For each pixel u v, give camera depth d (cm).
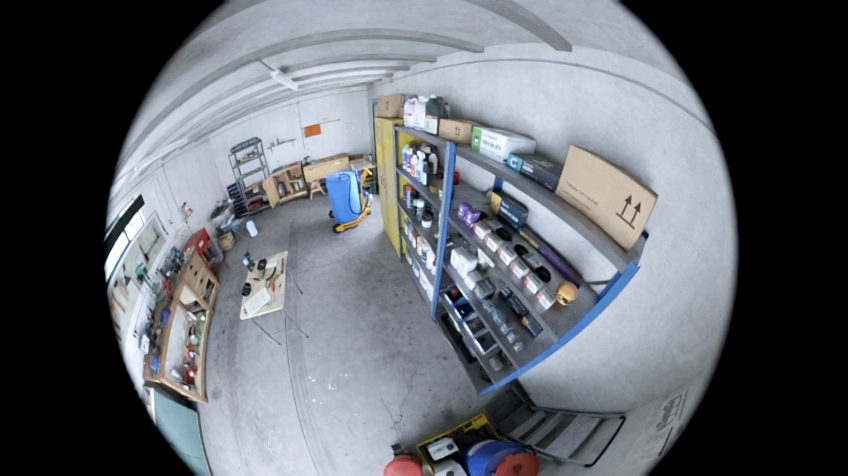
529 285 82.1
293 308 216.7
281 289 155.5
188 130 80.9
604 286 73.2
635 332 53.3
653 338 41.4
